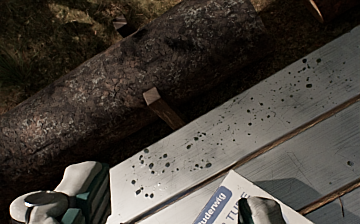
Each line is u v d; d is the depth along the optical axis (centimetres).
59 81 138.8
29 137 135.1
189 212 52.3
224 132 54.4
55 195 14.0
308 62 54.0
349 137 49.1
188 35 127.4
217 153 53.8
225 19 126.0
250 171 51.5
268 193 45.2
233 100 55.6
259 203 16.1
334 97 51.3
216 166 53.2
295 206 48.4
